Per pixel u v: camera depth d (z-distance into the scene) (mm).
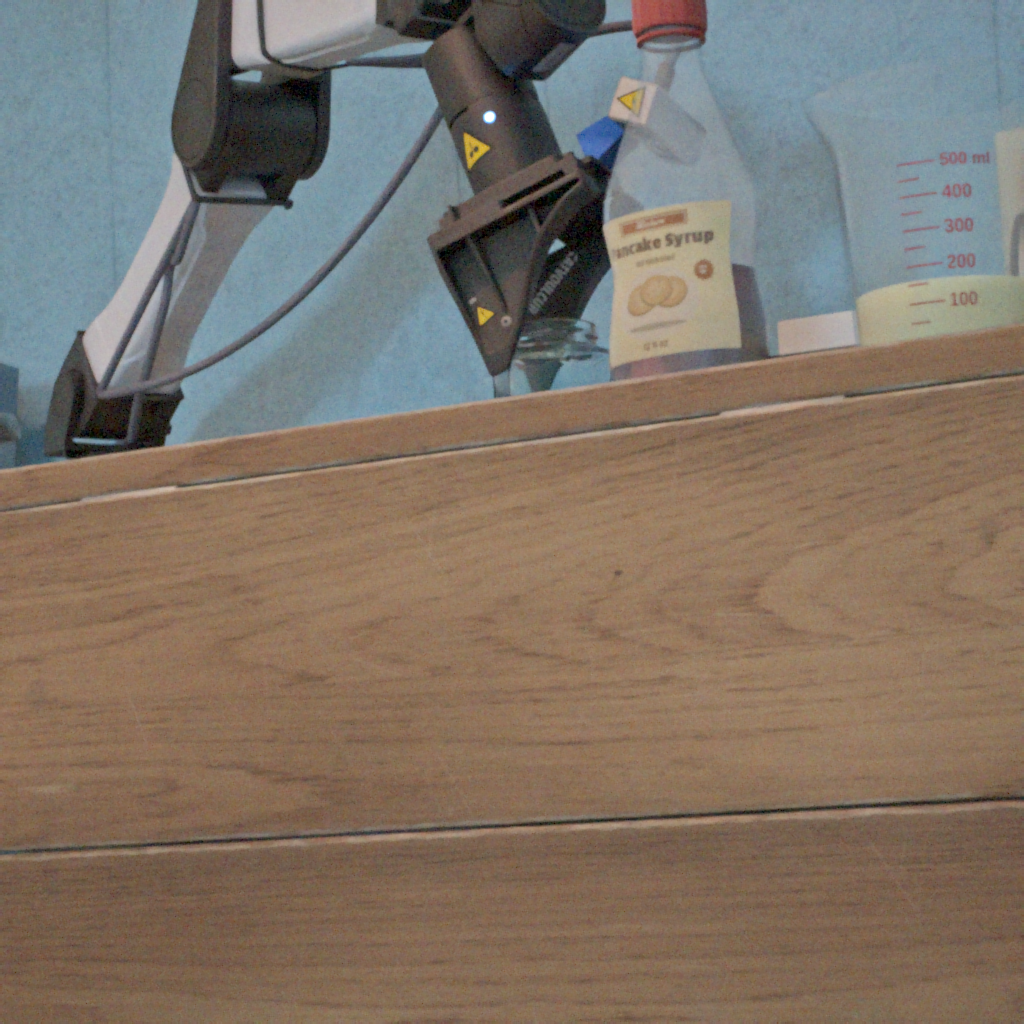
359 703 1207
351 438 1254
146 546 1275
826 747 1093
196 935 1241
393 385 1995
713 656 1122
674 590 1133
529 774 1161
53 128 2179
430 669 1190
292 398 2039
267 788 1228
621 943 1132
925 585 1078
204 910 1240
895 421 1090
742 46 1873
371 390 2004
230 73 1729
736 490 1123
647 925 1127
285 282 2051
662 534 1138
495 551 1179
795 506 1109
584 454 1160
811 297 1831
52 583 1301
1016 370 1095
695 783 1121
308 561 1228
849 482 1098
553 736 1156
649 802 1131
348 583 1216
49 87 2185
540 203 1455
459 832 1176
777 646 1108
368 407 2004
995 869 1053
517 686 1167
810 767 1096
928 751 1071
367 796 1201
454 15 1530
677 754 1126
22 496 1350
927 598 1077
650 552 1141
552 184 1443
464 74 1505
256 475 1281
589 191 1446
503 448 1181
